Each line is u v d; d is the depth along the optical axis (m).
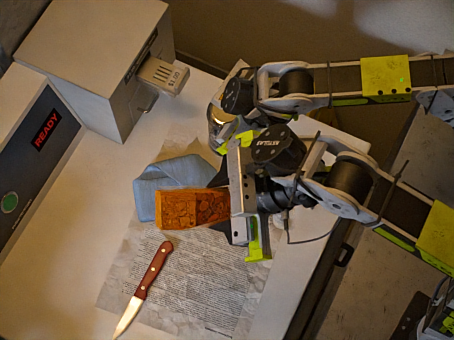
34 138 1.316
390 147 2.167
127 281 1.336
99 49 1.307
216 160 1.436
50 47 1.308
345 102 1.090
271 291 1.331
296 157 0.866
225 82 1.189
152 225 1.380
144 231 1.375
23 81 1.296
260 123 1.204
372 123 2.091
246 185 0.886
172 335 1.298
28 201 1.353
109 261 1.352
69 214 1.389
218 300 1.323
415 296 1.307
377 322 1.302
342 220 1.525
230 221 0.977
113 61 1.297
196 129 1.464
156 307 1.317
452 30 1.575
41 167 1.359
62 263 1.350
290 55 1.975
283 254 1.360
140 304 1.313
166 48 1.444
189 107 1.485
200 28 2.075
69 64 1.293
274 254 1.359
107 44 1.311
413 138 1.452
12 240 1.346
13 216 1.328
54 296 1.325
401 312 1.310
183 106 1.486
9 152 1.270
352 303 1.316
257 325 1.306
